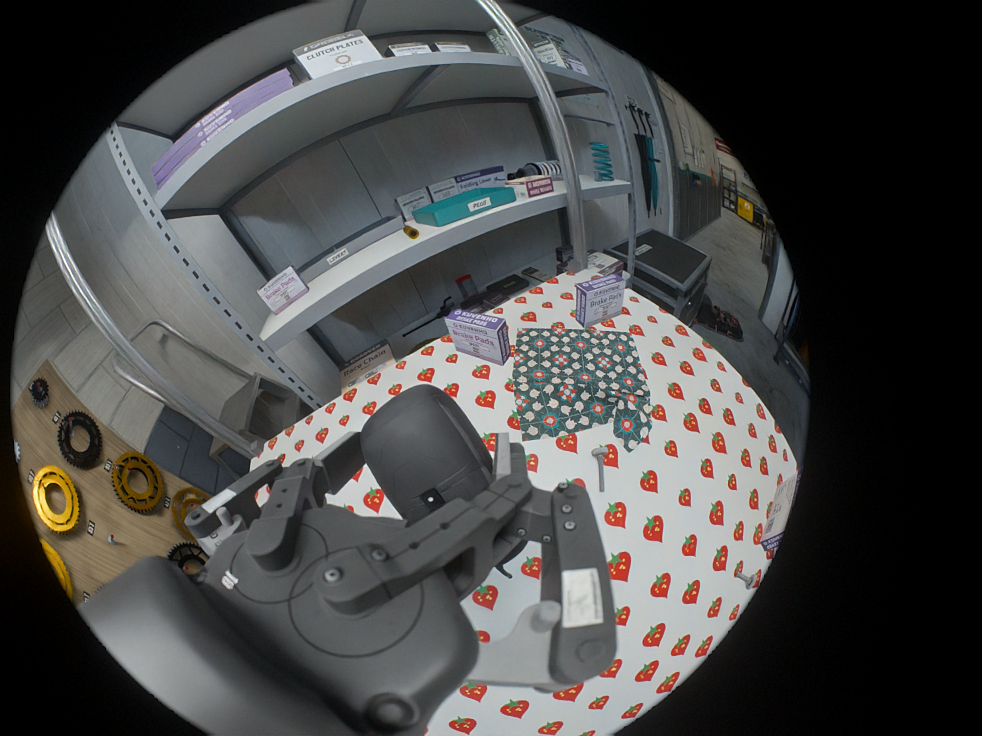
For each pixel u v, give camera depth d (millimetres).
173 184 172
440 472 100
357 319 980
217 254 594
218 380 903
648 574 124
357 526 63
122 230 289
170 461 655
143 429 570
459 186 627
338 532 60
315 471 104
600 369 321
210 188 321
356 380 751
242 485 85
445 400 124
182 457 731
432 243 451
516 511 61
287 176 522
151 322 518
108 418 397
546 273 840
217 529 64
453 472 99
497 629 173
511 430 337
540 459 291
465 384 426
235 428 687
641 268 673
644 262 661
